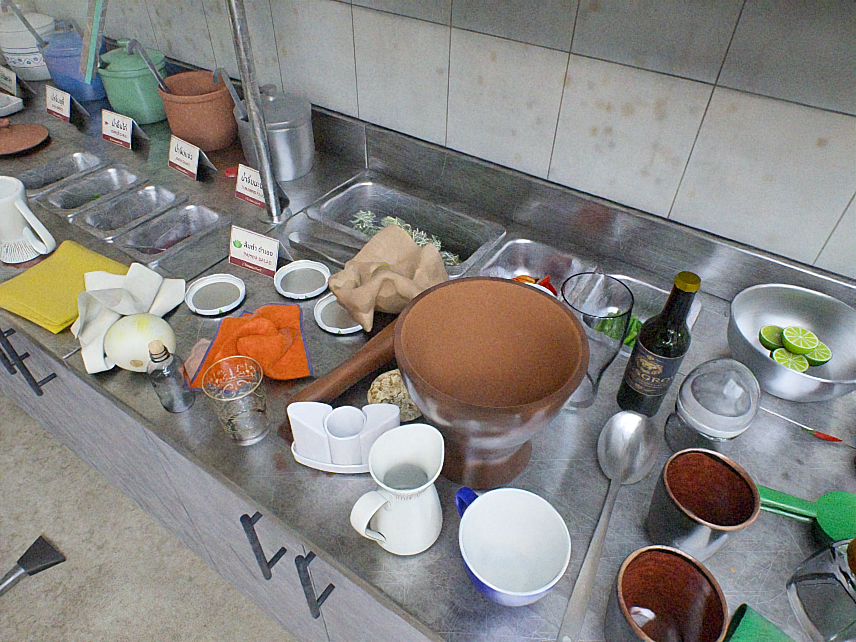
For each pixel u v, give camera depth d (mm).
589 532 590
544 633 518
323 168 1145
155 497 1199
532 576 541
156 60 1220
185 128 1142
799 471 649
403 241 873
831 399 729
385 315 828
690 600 490
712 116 750
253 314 803
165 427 675
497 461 610
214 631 1296
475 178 1007
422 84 977
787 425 697
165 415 688
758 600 544
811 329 786
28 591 1351
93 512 1501
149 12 1279
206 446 657
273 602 1111
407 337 567
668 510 525
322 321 813
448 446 601
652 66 757
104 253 923
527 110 894
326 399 686
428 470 536
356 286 795
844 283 761
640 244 897
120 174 1119
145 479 1149
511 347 640
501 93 903
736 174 773
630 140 829
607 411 707
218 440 664
